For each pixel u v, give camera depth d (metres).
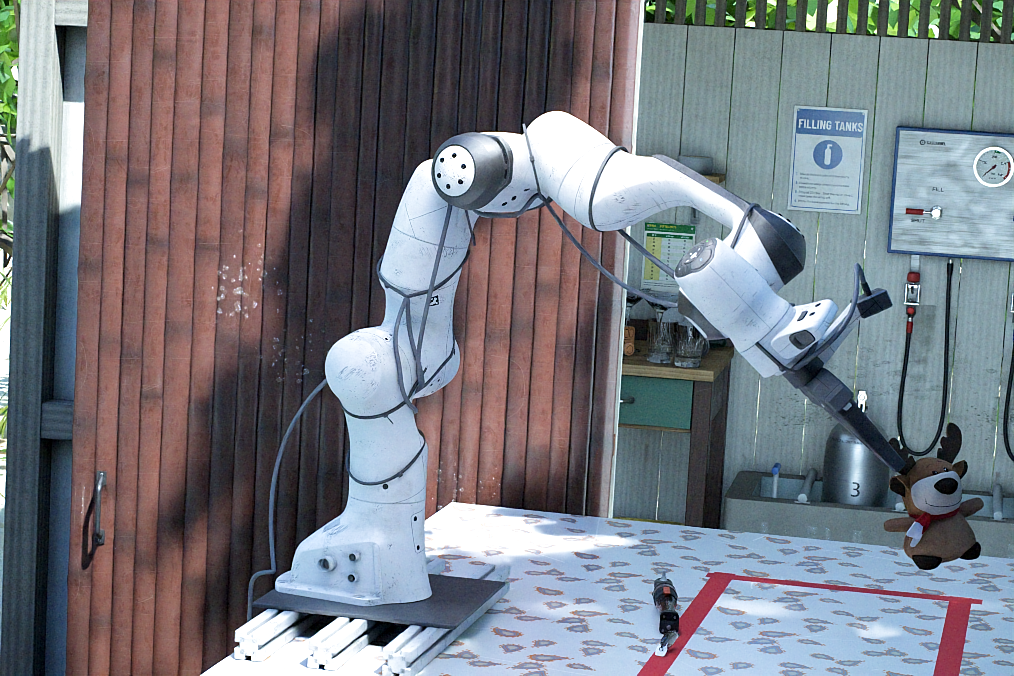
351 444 3.574
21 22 4.807
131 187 4.567
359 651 3.466
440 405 4.632
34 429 4.898
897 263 7.219
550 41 4.555
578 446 4.646
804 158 7.230
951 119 7.144
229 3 4.535
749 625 3.743
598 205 3.308
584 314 4.615
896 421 7.272
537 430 4.641
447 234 3.482
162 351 4.609
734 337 3.156
